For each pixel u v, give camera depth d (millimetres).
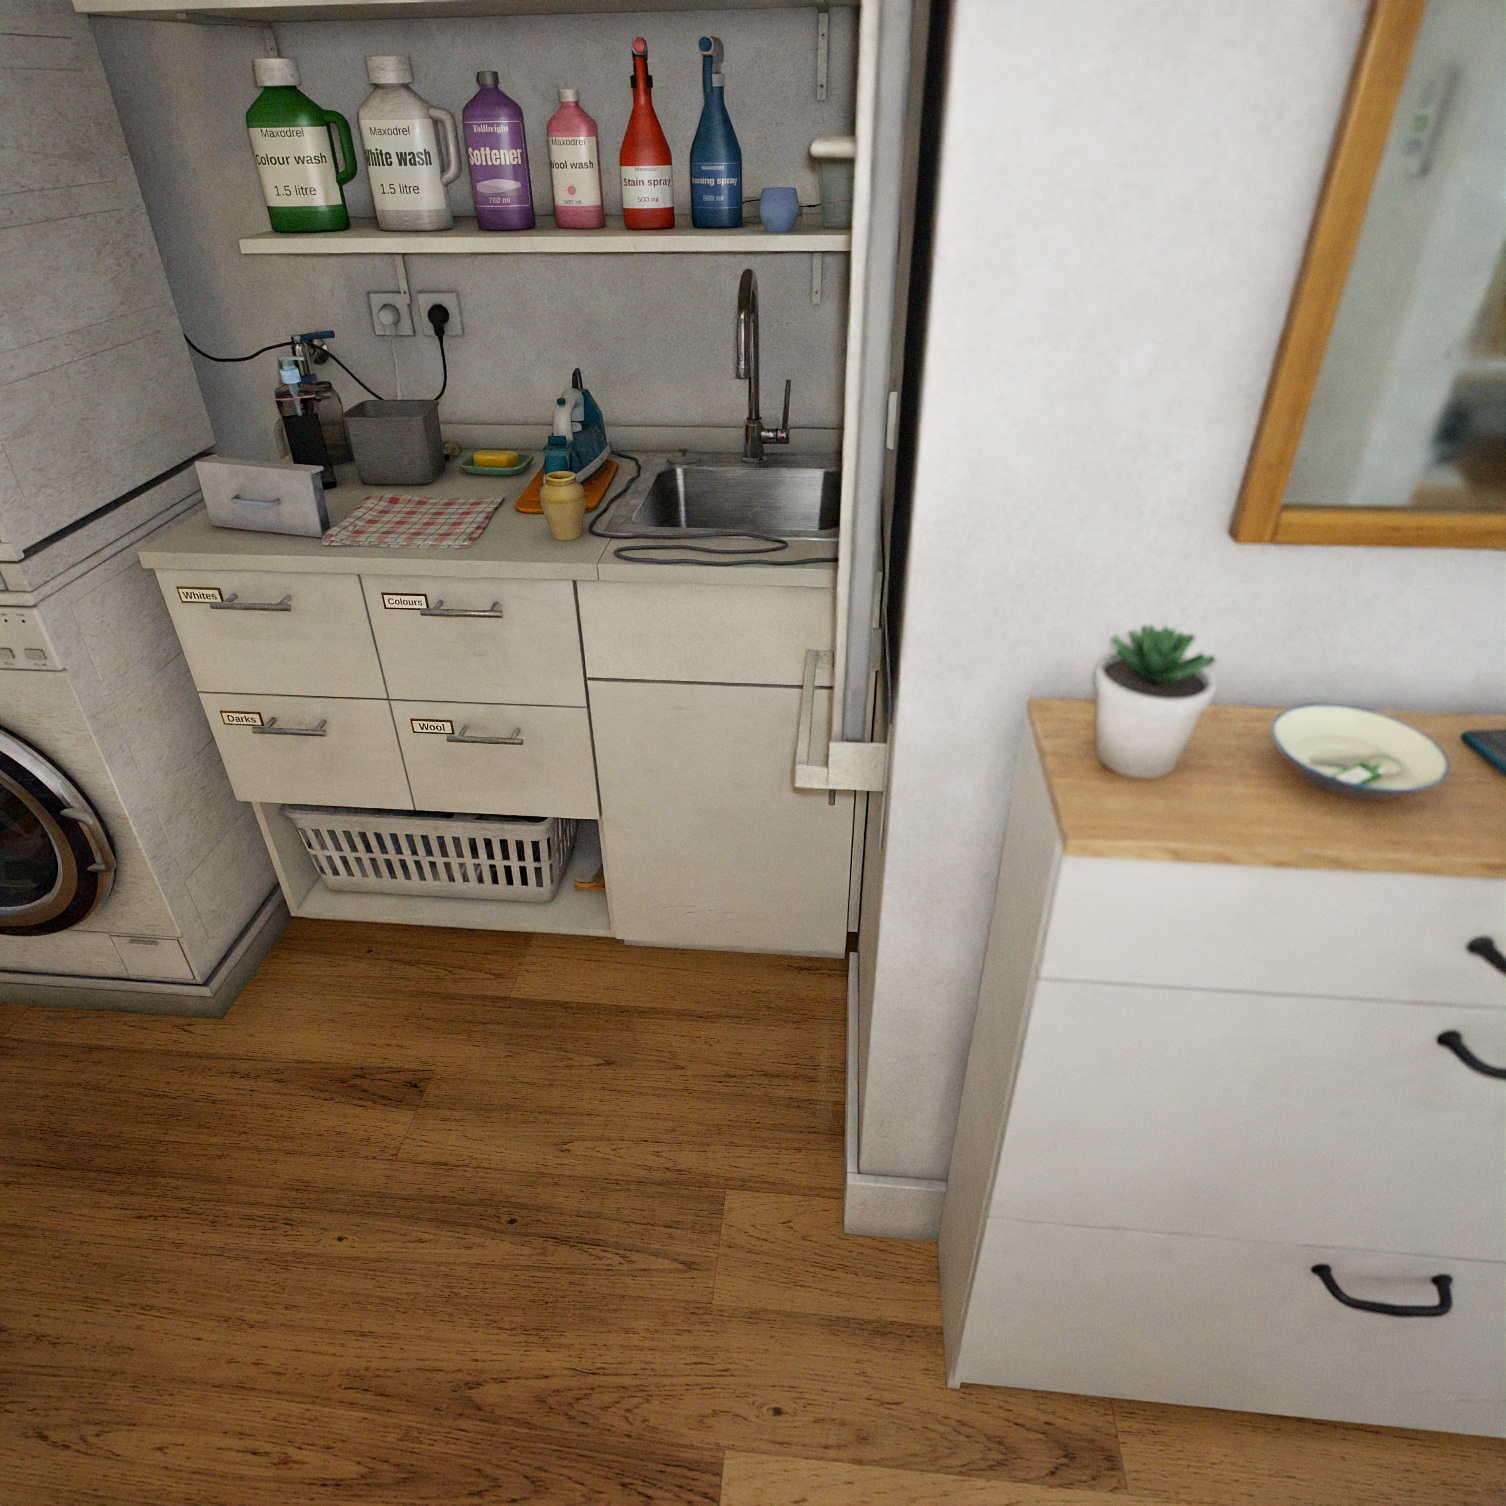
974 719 1074
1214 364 858
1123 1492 1297
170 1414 1393
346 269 1938
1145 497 926
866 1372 1423
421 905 2161
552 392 2026
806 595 1583
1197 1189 1075
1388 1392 1255
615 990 2037
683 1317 1491
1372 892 838
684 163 1780
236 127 1823
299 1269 1562
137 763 1746
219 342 2041
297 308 1988
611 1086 1841
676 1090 1831
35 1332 1489
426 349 2005
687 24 1668
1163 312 840
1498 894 825
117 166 1640
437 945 2154
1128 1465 1322
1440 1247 1086
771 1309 1499
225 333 2030
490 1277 1547
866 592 1059
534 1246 1587
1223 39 737
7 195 1430
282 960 2124
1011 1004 1047
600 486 1847
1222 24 733
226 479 1669
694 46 1684
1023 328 858
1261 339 844
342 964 2112
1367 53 715
